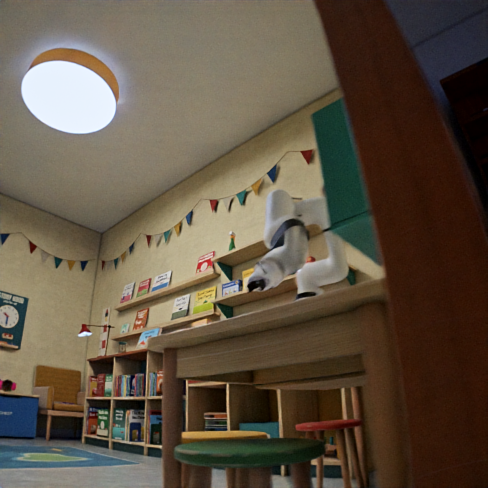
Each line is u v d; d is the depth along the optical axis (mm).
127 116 3199
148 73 2783
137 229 4503
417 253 412
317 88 2989
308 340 610
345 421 1241
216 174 3738
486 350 326
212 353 749
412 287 404
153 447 2587
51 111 2812
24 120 3109
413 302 397
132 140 3495
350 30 611
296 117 3209
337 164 696
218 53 2651
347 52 598
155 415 2776
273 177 3120
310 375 898
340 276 1106
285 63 2752
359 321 551
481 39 2174
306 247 958
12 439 2971
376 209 469
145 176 4039
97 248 5081
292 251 919
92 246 5025
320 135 751
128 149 3611
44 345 4039
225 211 3442
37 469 1659
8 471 1522
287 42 2574
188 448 534
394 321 405
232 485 946
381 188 473
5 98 2842
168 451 725
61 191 4205
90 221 4890
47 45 2435
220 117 3279
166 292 3566
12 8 2126
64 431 3841
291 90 3009
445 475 308
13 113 3013
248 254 2913
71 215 4722
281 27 2455
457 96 2127
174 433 744
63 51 2427
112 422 3063
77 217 4777
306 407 2064
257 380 1001
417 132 460
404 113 483
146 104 3085
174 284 3449
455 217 393
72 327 4407
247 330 677
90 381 3548
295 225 956
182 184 4122
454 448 313
